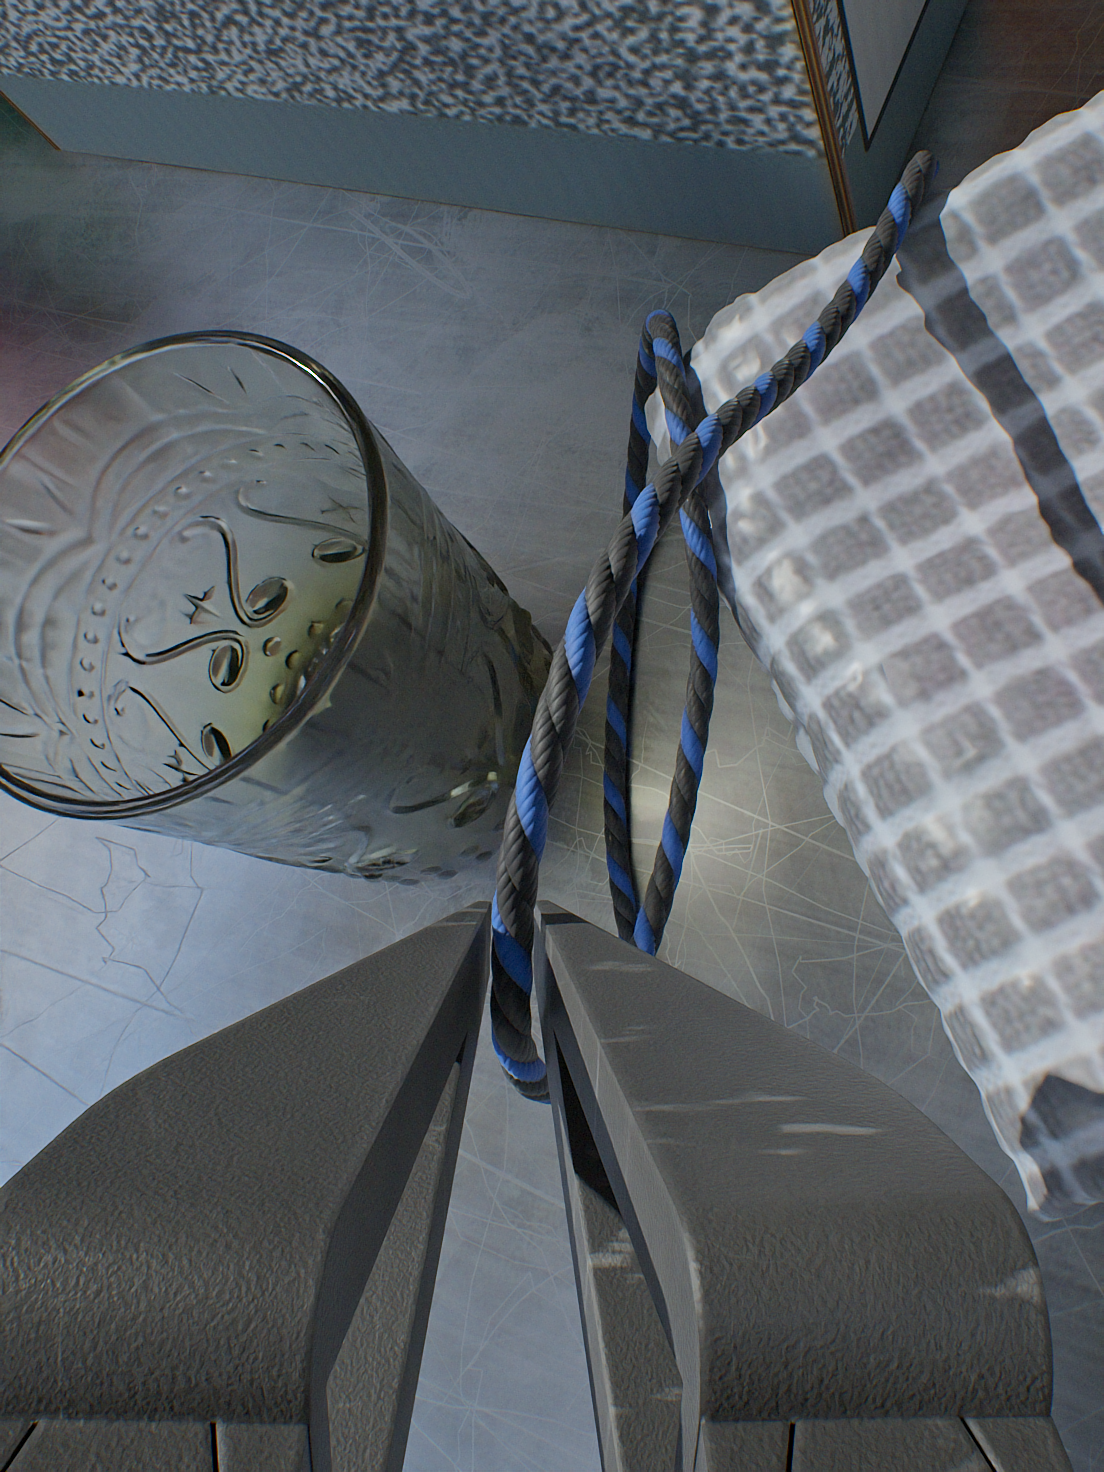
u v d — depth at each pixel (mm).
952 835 169
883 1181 74
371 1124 81
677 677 261
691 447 142
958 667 172
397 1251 107
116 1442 64
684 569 268
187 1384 65
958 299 185
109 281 358
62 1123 280
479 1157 245
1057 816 163
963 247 185
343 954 269
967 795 169
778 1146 78
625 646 263
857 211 262
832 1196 72
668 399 199
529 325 302
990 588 175
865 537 185
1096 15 274
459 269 315
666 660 263
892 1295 67
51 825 306
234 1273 66
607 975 113
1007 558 176
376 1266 106
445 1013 109
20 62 339
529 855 128
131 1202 70
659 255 295
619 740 257
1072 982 158
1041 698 167
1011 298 184
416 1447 233
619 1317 103
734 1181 74
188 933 284
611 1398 98
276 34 281
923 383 187
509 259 310
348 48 275
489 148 291
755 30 222
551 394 294
